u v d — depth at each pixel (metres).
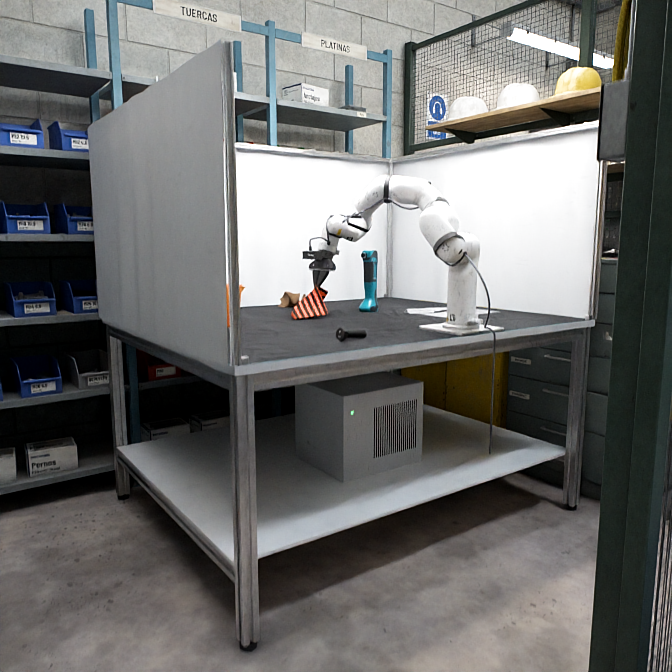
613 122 0.927
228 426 2.725
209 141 1.402
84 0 2.670
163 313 1.773
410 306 2.771
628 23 1.030
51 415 2.808
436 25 3.886
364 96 3.624
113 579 1.906
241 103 2.793
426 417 2.859
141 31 2.828
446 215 1.927
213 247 1.444
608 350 2.357
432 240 1.921
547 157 2.401
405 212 3.114
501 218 2.613
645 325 0.889
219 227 1.401
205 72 1.382
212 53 1.344
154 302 1.824
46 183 2.673
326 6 3.396
